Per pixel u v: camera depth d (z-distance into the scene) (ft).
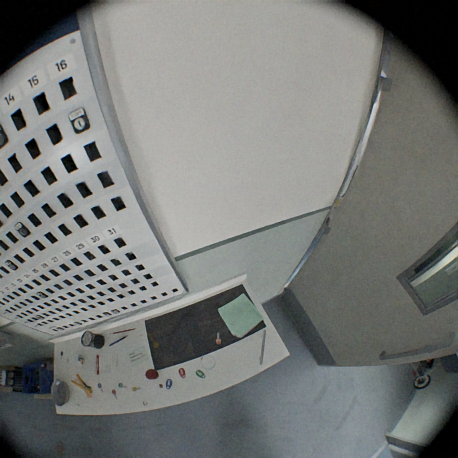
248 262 2.178
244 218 1.441
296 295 3.975
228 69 0.439
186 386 1.479
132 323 2.062
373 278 1.585
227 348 1.802
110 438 1.921
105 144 0.460
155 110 0.522
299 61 0.406
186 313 2.163
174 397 1.374
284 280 3.972
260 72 0.474
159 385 1.468
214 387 1.466
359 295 1.898
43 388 1.474
